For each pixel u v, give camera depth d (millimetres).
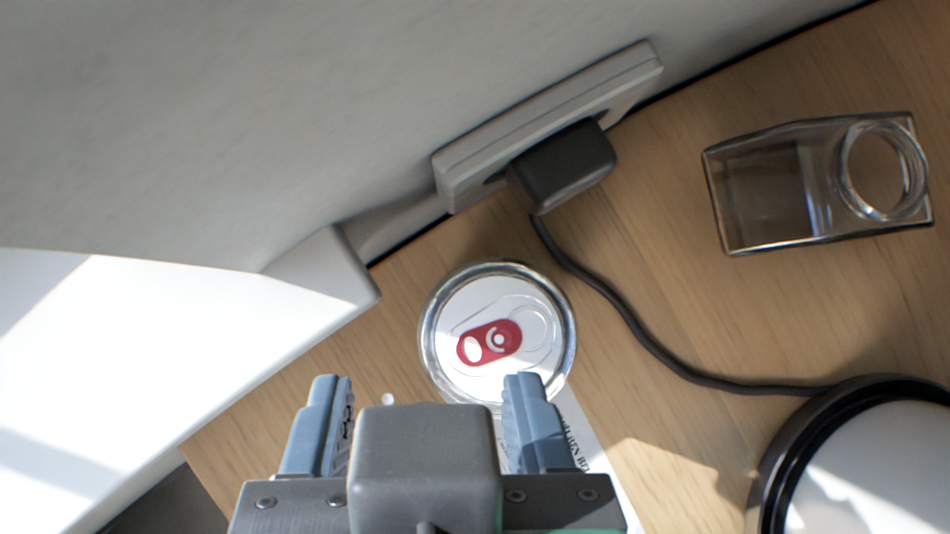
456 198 255
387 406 140
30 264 222
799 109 370
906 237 396
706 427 420
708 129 371
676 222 385
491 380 259
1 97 57
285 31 86
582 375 405
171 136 96
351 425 208
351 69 115
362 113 143
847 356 415
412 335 391
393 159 199
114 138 84
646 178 377
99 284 228
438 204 336
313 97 117
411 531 125
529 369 259
